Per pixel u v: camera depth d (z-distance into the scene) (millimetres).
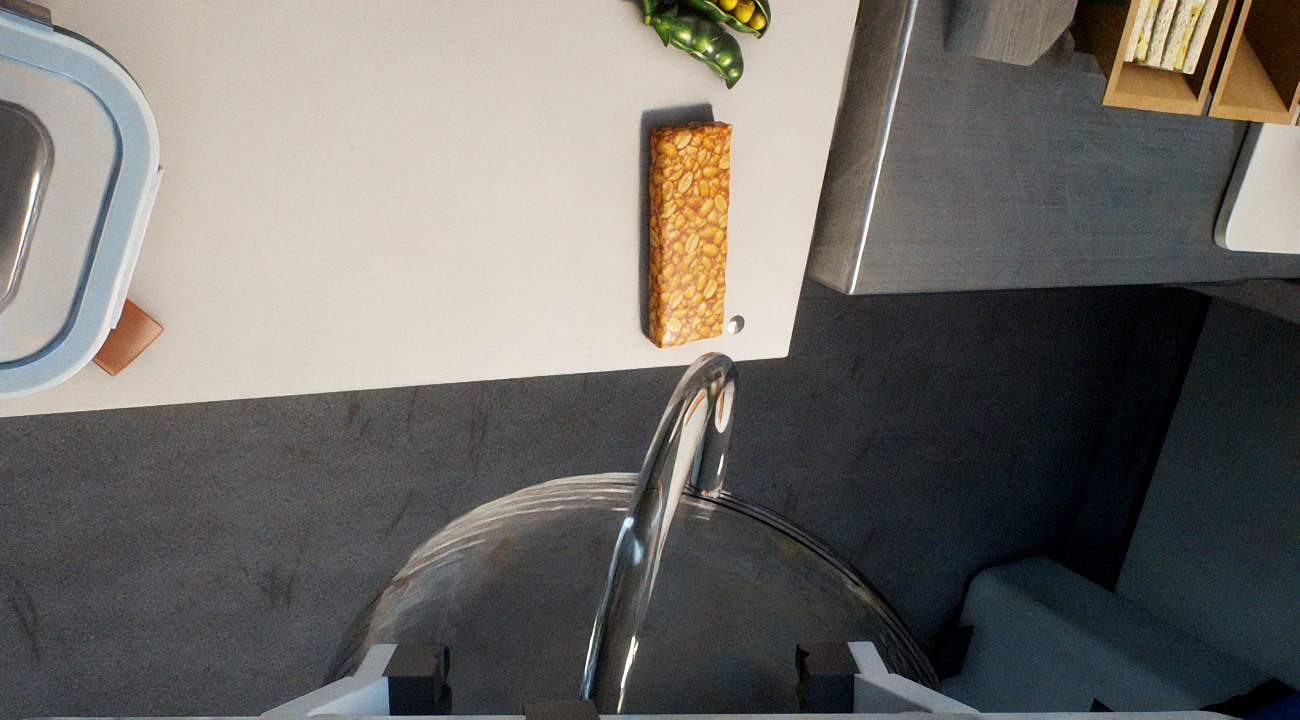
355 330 513
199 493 1443
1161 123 757
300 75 458
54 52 338
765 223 623
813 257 675
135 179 363
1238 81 630
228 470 1453
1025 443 2426
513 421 1669
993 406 2312
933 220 670
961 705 185
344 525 1578
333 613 1622
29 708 1425
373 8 464
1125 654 2206
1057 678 2295
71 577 1393
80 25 410
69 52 340
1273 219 859
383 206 498
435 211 513
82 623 1422
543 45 512
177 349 472
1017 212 709
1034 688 2346
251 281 478
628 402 1777
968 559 2471
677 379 1815
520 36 504
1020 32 581
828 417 2048
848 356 2017
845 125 645
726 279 622
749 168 602
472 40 492
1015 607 2384
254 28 442
